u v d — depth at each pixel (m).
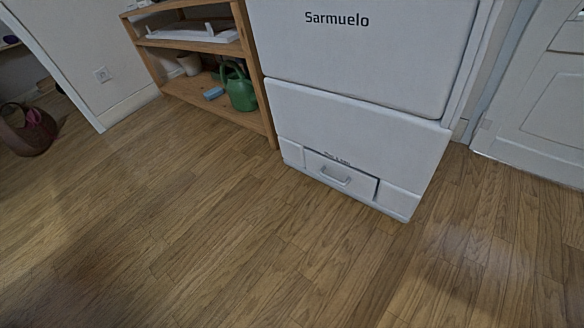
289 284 0.553
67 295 0.591
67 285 0.616
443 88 0.300
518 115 0.563
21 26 0.818
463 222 0.578
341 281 0.538
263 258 0.612
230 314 0.520
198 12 1.268
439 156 0.378
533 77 0.484
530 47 0.447
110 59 1.175
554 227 0.504
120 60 1.220
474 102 0.663
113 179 0.953
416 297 0.478
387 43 0.311
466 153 0.741
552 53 0.432
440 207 0.624
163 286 0.589
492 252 0.505
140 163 0.999
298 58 0.440
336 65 0.395
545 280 0.430
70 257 0.691
